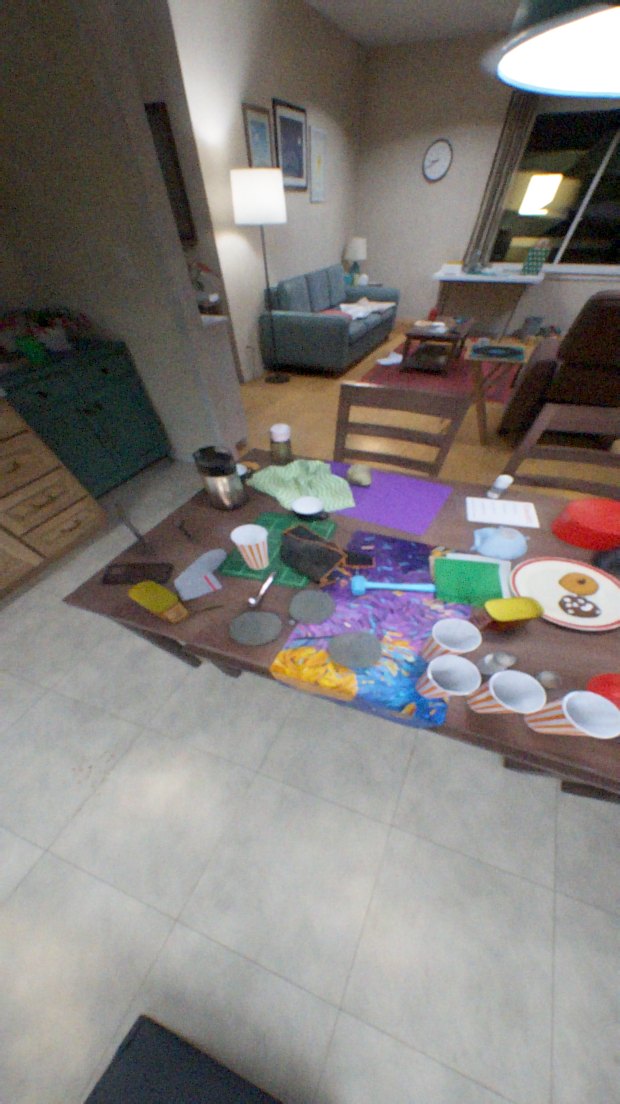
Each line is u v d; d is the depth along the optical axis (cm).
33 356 146.8
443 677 57.1
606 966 82.0
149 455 219.0
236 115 229.8
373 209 404.3
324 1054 74.0
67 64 100.0
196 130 210.8
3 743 117.8
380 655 61.4
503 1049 74.1
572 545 82.7
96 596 73.6
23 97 109.1
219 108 217.9
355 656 60.4
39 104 109.3
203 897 91.0
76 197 128.0
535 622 67.7
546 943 84.6
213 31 197.1
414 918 87.9
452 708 56.4
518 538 78.7
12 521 142.7
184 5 180.0
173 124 210.1
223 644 65.2
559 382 219.0
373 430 118.8
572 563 76.1
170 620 66.4
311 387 342.2
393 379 352.9
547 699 57.3
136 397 194.1
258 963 83.0
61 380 155.8
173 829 101.0
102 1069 73.0
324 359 338.3
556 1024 76.3
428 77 317.9
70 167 120.8
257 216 236.9
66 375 157.2
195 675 134.0
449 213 387.8
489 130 332.2
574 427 98.9
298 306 335.8
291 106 264.0
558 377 217.2
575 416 96.1
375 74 325.4
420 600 71.7
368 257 443.7
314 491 98.0
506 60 24.7
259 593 72.5
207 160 224.6
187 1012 78.0
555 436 265.5
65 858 96.8
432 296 457.7
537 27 18.7
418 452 251.1
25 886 92.9
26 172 126.2
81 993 80.1
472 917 87.9
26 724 122.0
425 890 91.4
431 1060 73.3
